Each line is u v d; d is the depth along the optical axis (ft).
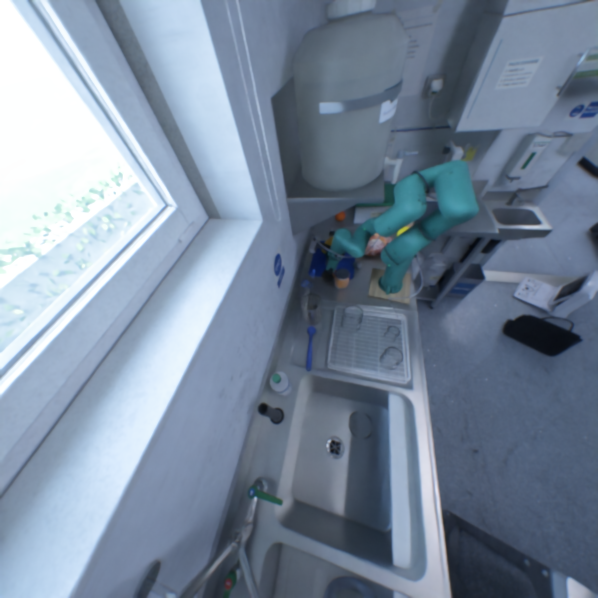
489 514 3.902
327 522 2.515
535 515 3.822
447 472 4.306
